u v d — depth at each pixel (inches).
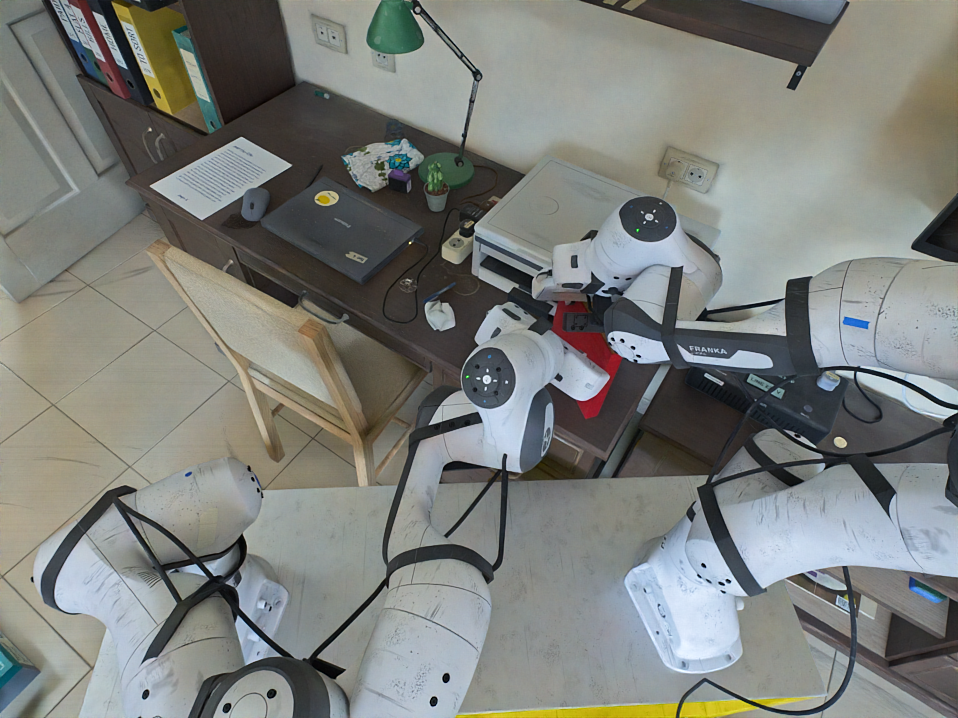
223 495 27.07
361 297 48.87
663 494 43.69
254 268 55.65
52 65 77.21
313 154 61.38
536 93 54.16
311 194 55.69
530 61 52.33
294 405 57.12
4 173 76.75
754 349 23.53
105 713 34.04
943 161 39.82
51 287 87.46
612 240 28.49
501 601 38.53
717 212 51.73
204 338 82.50
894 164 41.55
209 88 62.85
